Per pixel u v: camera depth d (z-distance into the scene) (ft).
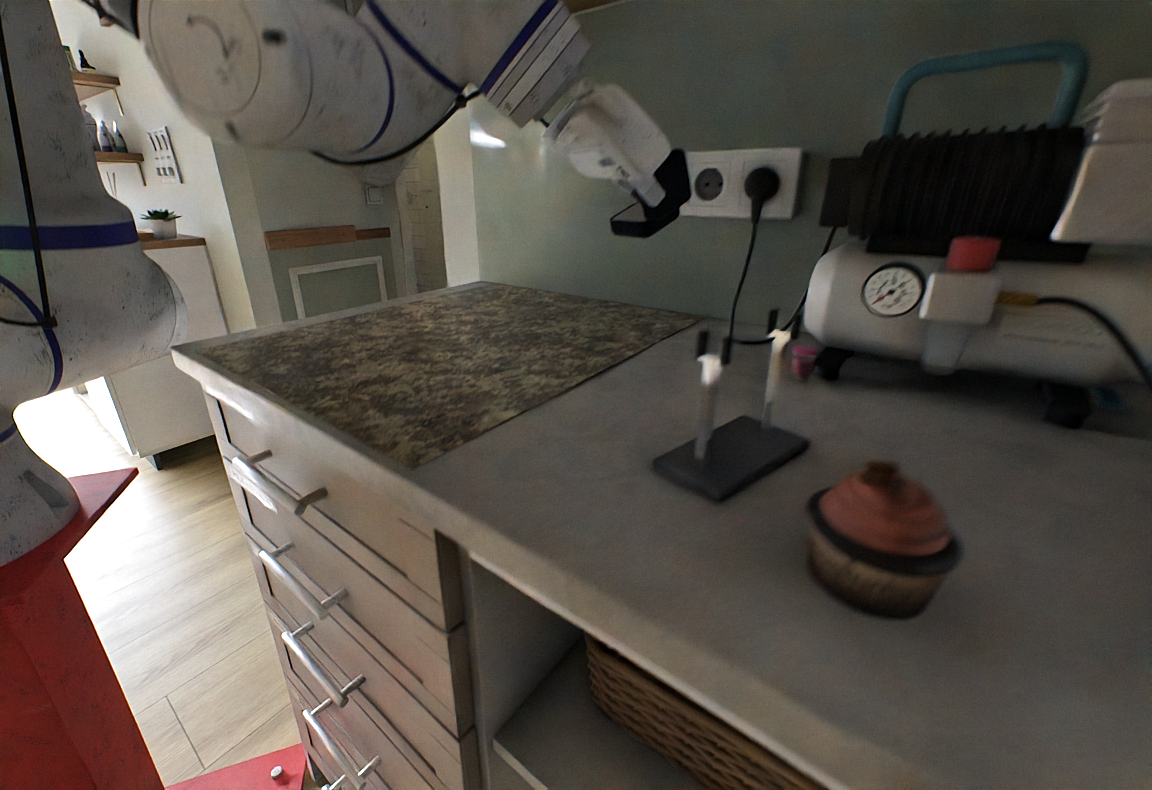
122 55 6.526
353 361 1.944
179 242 6.424
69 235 1.876
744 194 2.105
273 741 3.500
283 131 1.037
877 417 1.445
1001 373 1.492
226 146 5.773
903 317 1.525
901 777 0.601
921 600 0.772
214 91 0.979
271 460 1.967
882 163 1.495
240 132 1.005
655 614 0.800
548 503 1.081
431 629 1.460
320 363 1.927
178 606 4.627
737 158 2.081
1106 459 1.223
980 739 0.623
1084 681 0.694
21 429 8.051
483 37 1.324
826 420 1.431
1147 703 0.665
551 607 1.180
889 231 1.546
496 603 1.498
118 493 2.115
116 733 2.310
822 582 0.839
